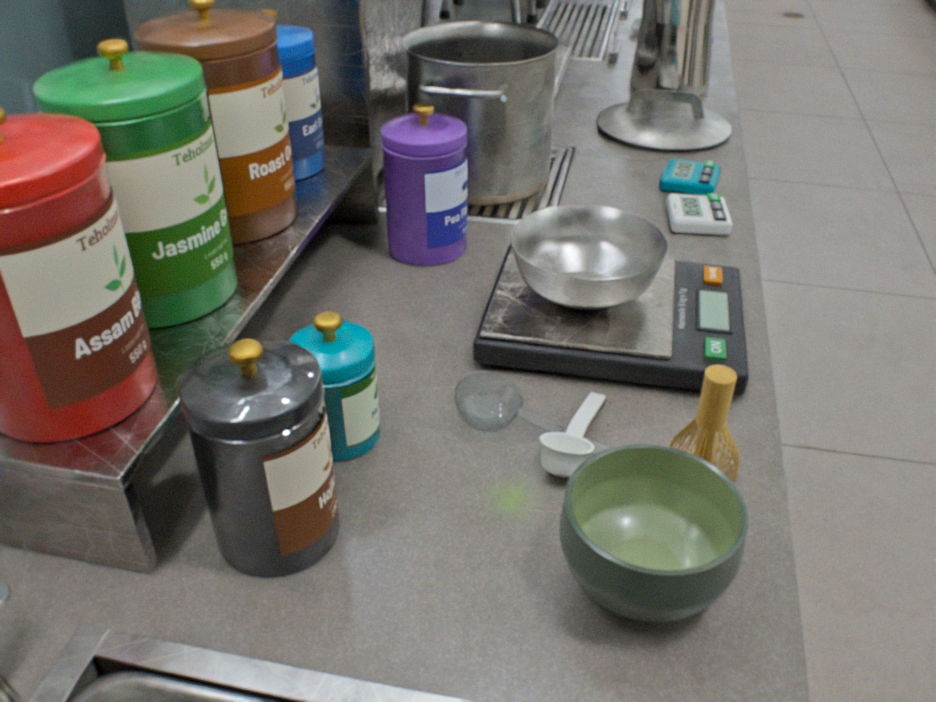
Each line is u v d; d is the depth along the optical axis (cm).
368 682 54.1
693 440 73.3
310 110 91.3
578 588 60.6
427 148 89.4
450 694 53.7
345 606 59.3
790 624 57.8
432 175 91.2
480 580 61.2
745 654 56.0
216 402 53.9
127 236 65.4
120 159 61.9
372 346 68.2
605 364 78.0
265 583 60.9
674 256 99.4
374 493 68.3
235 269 75.6
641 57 143.4
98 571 61.7
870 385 227.2
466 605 59.4
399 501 67.6
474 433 74.2
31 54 110.8
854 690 153.2
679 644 56.7
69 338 55.2
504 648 56.5
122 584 60.7
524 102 103.7
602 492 62.8
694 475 61.0
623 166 120.4
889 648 160.4
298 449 55.9
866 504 191.5
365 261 98.5
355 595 60.1
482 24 115.0
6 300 52.2
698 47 139.6
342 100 107.5
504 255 99.6
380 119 112.1
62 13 115.6
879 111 399.3
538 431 74.4
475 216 107.5
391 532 64.9
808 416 216.9
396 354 83.7
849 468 201.2
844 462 202.9
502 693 53.8
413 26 121.7
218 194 69.8
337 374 66.1
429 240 95.6
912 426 213.4
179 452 72.2
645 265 85.5
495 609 59.1
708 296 85.8
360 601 59.7
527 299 84.6
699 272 90.1
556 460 67.3
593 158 122.7
